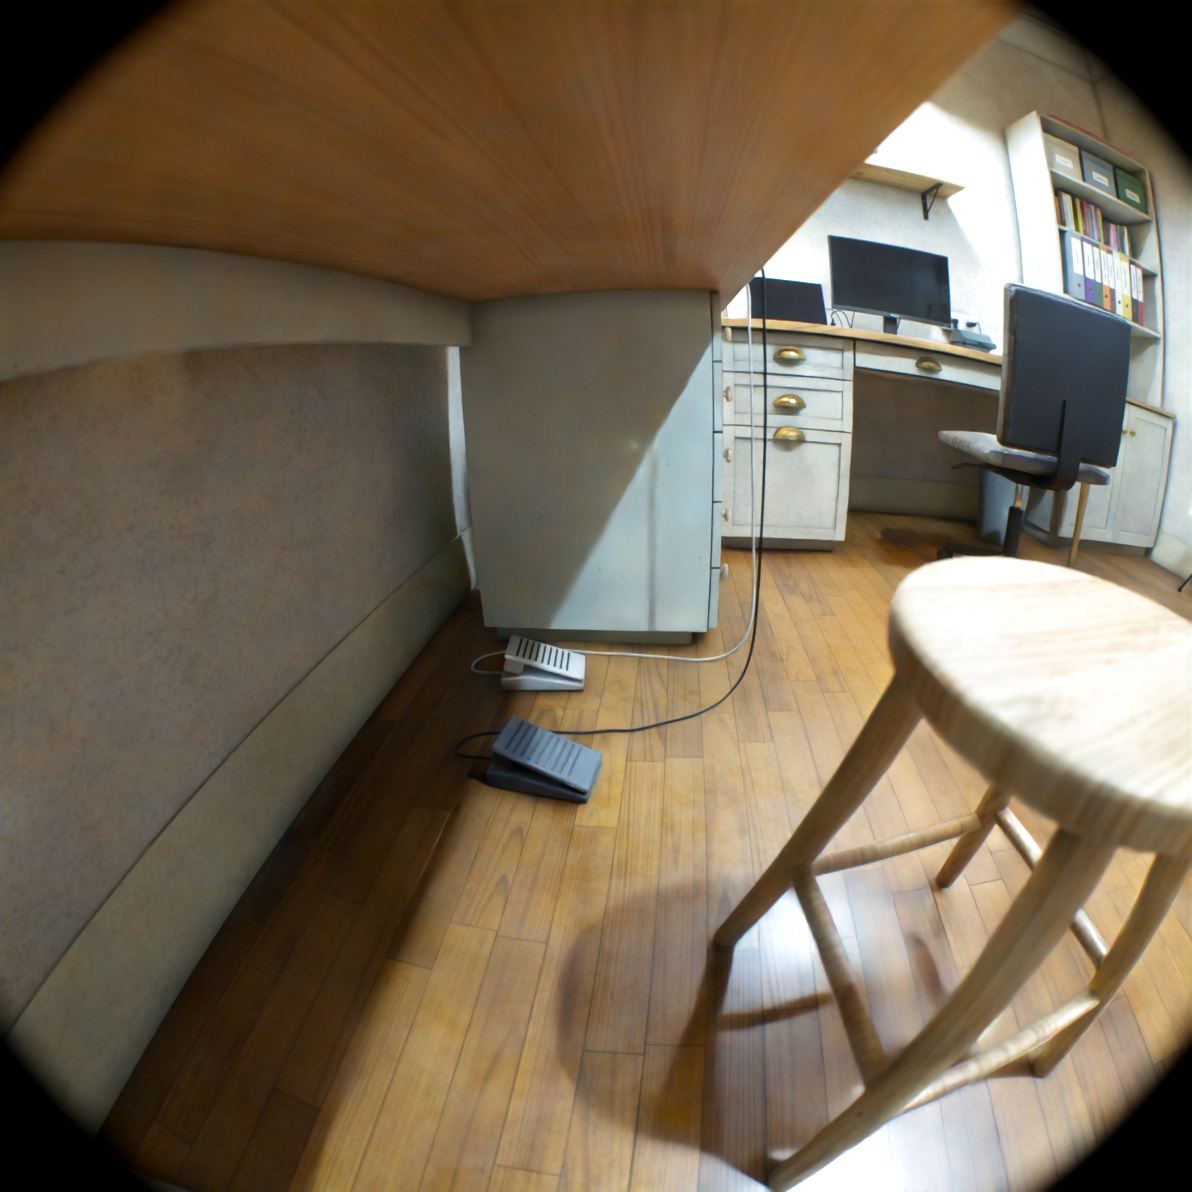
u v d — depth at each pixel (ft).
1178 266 3.298
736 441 5.166
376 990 1.463
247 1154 0.716
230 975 1.368
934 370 4.480
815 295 5.500
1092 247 3.971
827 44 0.387
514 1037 1.342
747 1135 0.951
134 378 1.279
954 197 5.035
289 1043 1.172
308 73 0.397
